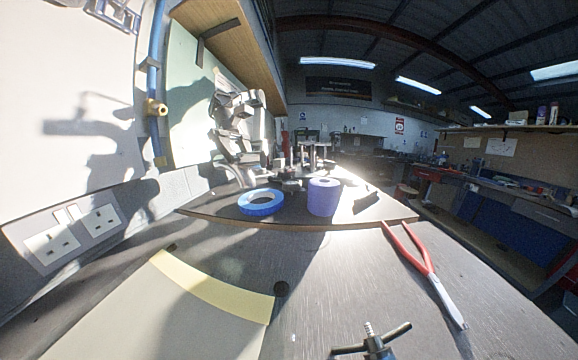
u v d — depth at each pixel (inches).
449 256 2.72
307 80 99.59
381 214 7.93
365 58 68.15
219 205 10.60
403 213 7.47
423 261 3.22
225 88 14.93
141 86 4.30
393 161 92.85
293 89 105.26
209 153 14.12
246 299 2.71
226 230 7.02
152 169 7.03
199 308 2.07
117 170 3.60
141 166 5.41
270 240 6.36
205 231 6.66
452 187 33.95
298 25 40.09
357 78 90.89
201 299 2.37
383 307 2.22
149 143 6.45
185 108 8.91
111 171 3.19
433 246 3.71
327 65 90.15
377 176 113.31
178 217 7.86
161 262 3.19
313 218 8.47
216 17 5.17
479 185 14.04
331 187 7.69
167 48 4.43
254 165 10.25
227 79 14.77
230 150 9.49
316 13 35.83
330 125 115.48
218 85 13.12
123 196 4.41
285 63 91.74
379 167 122.65
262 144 19.65
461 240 18.39
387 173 112.55
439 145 39.95
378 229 6.33
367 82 90.37
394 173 101.69
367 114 104.49
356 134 110.02
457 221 25.93
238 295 2.81
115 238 3.36
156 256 3.38
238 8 4.83
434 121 86.92
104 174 2.75
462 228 21.81
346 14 32.93
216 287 2.93
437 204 43.53
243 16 5.90
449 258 2.64
